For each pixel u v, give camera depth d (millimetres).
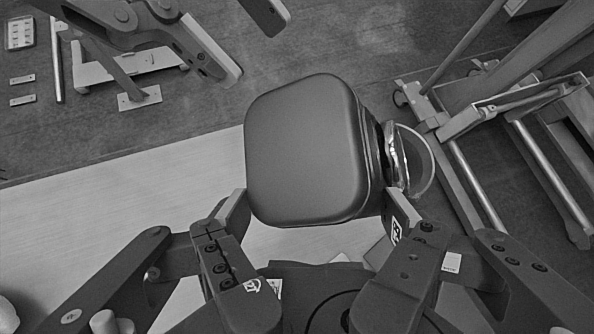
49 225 320
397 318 54
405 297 59
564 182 1224
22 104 1215
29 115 1199
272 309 57
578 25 653
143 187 341
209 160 357
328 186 119
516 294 73
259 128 144
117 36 112
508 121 1176
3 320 251
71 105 1226
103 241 317
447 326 61
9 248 310
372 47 1428
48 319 65
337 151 119
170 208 334
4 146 1146
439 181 1195
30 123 1187
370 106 1306
